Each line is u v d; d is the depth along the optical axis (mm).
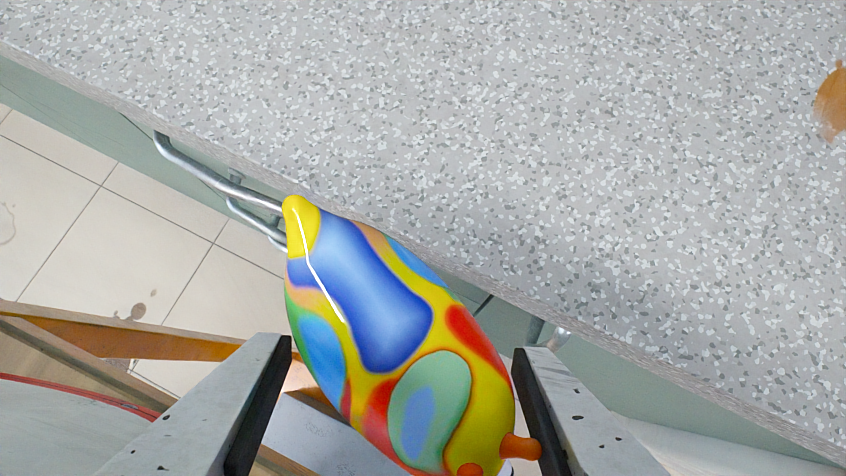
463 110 266
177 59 276
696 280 240
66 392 161
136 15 284
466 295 556
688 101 267
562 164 257
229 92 270
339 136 263
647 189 253
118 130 664
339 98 269
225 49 278
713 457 639
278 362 88
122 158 978
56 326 348
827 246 244
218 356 630
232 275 1169
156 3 286
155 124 291
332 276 82
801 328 234
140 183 1235
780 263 242
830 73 270
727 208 250
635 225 248
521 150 260
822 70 271
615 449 70
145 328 466
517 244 246
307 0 286
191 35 280
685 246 245
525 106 267
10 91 836
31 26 283
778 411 224
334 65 275
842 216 248
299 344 86
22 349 269
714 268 242
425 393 81
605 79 271
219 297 1155
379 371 82
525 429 1072
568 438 72
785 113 264
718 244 245
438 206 252
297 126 265
